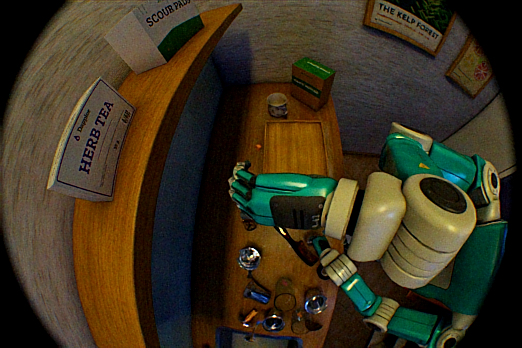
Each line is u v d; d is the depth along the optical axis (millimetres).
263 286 481
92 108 86
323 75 466
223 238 557
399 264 53
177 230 473
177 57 181
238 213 576
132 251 99
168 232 425
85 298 87
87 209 127
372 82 578
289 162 595
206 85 595
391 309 167
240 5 280
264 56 585
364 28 315
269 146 628
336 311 1016
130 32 105
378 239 63
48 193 85
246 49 551
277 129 646
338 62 536
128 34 107
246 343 527
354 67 532
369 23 273
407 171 76
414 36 204
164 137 143
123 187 120
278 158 607
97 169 100
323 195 91
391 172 106
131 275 92
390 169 112
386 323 147
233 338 546
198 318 462
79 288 94
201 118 598
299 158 593
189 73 165
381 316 169
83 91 129
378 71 495
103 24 89
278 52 554
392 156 110
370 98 693
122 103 128
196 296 498
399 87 522
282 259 502
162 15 118
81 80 115
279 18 381
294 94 664
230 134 684
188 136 523
